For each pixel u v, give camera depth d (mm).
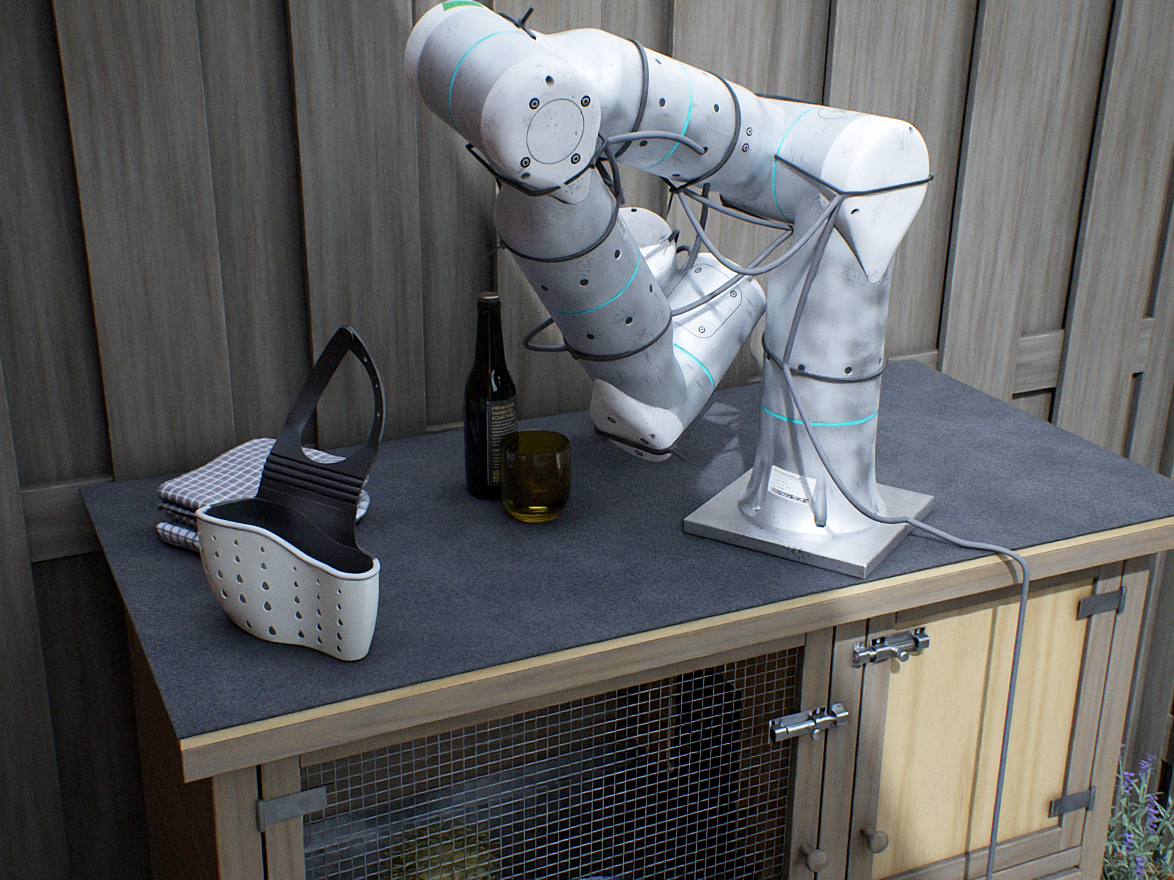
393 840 1978
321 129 1675
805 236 1384
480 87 1185
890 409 1952
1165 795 2661
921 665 1655
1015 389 2303
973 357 2221
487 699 1340
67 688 1810
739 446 1822
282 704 1259
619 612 1417
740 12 1854
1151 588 2562
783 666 1709
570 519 1615
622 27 1826
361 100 1683
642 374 1417
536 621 1398
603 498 1669
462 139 1785
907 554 1545
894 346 2189
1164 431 2477
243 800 1323
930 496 1645
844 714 1601
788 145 1451
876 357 1509
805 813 1644
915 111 2060
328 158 1690
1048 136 2177
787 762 1630
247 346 1758
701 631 1423
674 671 1491
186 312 1680
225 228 1699
